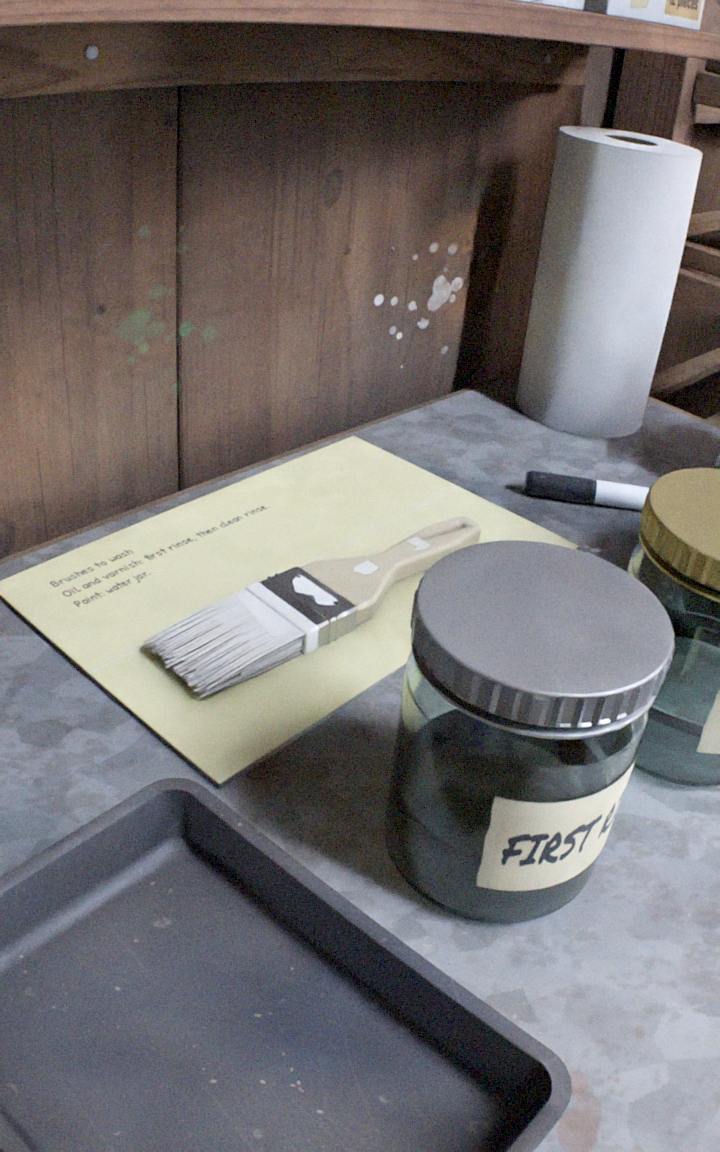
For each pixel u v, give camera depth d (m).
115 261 0.527
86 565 0.539
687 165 0.647
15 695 0.448
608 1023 0.329
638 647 0.317
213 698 0.456
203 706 0.451
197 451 0.643
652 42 0.555
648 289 0.694
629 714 0.308
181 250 0.558
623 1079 0.309
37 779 0.405
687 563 0.380
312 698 0.463
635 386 0.743
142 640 0.488
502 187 0.754
